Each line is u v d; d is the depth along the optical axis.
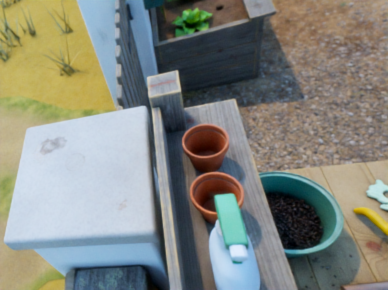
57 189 0.894
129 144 0.898
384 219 0.916
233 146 0.774
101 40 2.064
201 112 0.862
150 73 2.236
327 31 2.408
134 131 0.918
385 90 2.026
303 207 0.977
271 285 0.597
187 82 2.454
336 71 2.203
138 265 0.974
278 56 2.427
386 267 0.860
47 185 0.915
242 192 0.624
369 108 1.993
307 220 0.944
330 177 1.015
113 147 0.911
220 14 2.252
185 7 2.432
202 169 0.748
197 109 0.872
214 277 0.577
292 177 0.949
